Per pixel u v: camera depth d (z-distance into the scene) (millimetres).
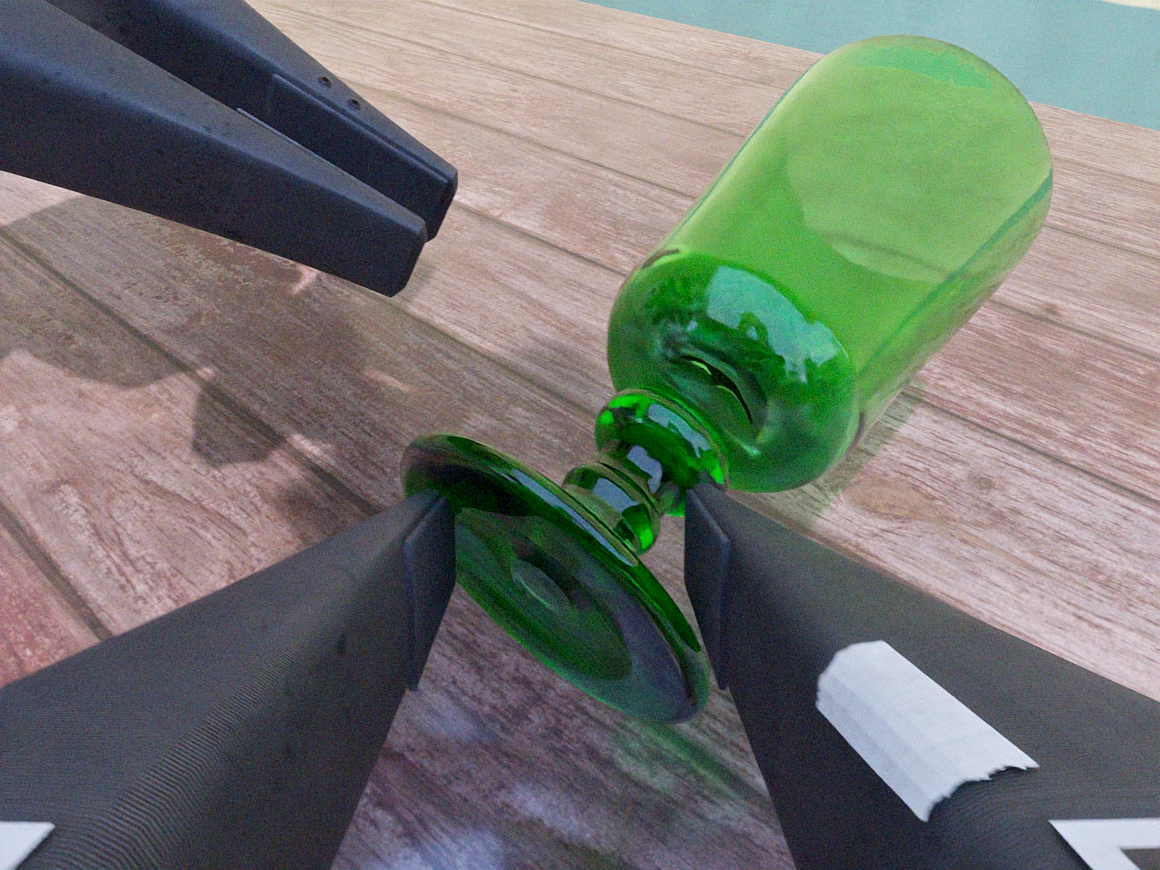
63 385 320
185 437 296
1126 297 345
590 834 190
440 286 365
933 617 72
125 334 345
